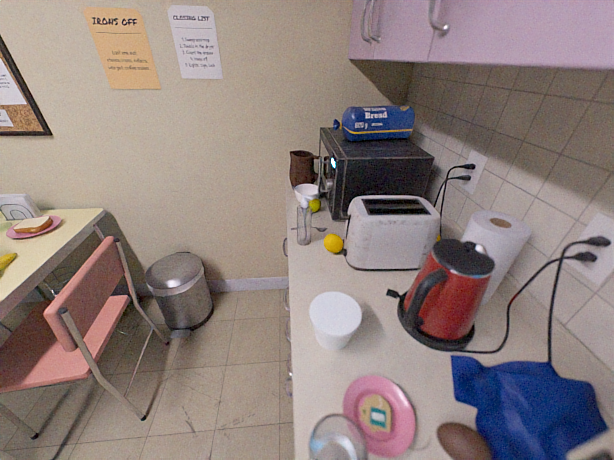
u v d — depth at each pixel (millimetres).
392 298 714
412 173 936
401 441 434
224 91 1187
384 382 511
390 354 578
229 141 1315
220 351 1519
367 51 891
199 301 1568
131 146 1286
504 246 587
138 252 1652
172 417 1238
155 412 1254
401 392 496
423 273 575
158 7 1005
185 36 1060
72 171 1328
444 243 561
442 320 556
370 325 640
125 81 1129
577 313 551
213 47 1089
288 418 1245
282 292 1908
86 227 1286
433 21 455
